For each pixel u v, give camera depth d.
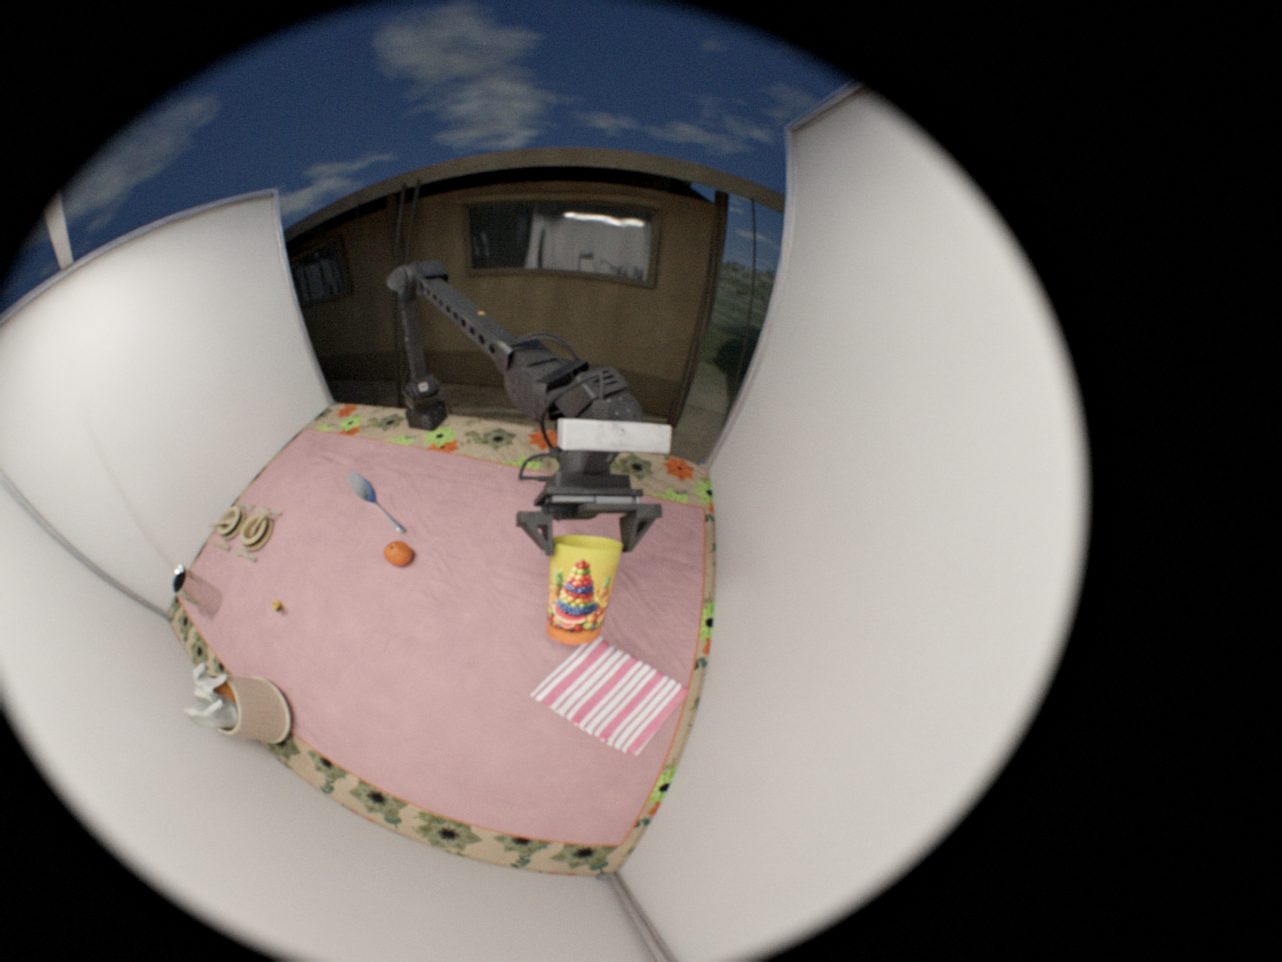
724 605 0.470
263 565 0.575
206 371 0.477
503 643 0.491
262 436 0.794
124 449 0.255
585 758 0.329
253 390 0.690
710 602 0.516
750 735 0.197
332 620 0.502
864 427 0.178
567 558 0.303
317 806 0.164
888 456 0.137
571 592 0.302
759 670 0.271
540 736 0.366
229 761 0.130
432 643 0.487
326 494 0.736
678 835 0.121
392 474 0.779
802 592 0.258
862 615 0.134
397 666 0.451
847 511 0.206
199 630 0.406
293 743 0.288
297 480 0.778
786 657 0.230
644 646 0.471
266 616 0.483
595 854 0.153
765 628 0.309
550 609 0.325
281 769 0.218
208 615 0.445
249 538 0.606
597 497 0.301
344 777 0.262
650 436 0.226
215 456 0.613
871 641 0.104
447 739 0.358
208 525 0.582
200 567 0.540
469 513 0.688
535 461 0.799
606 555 0.296
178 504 0.488
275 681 0.381
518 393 0.352
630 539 0.312
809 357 0.288
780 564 0.334
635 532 0.310
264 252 0.423
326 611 0.514
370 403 2.466
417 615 0.524
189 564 0.533
